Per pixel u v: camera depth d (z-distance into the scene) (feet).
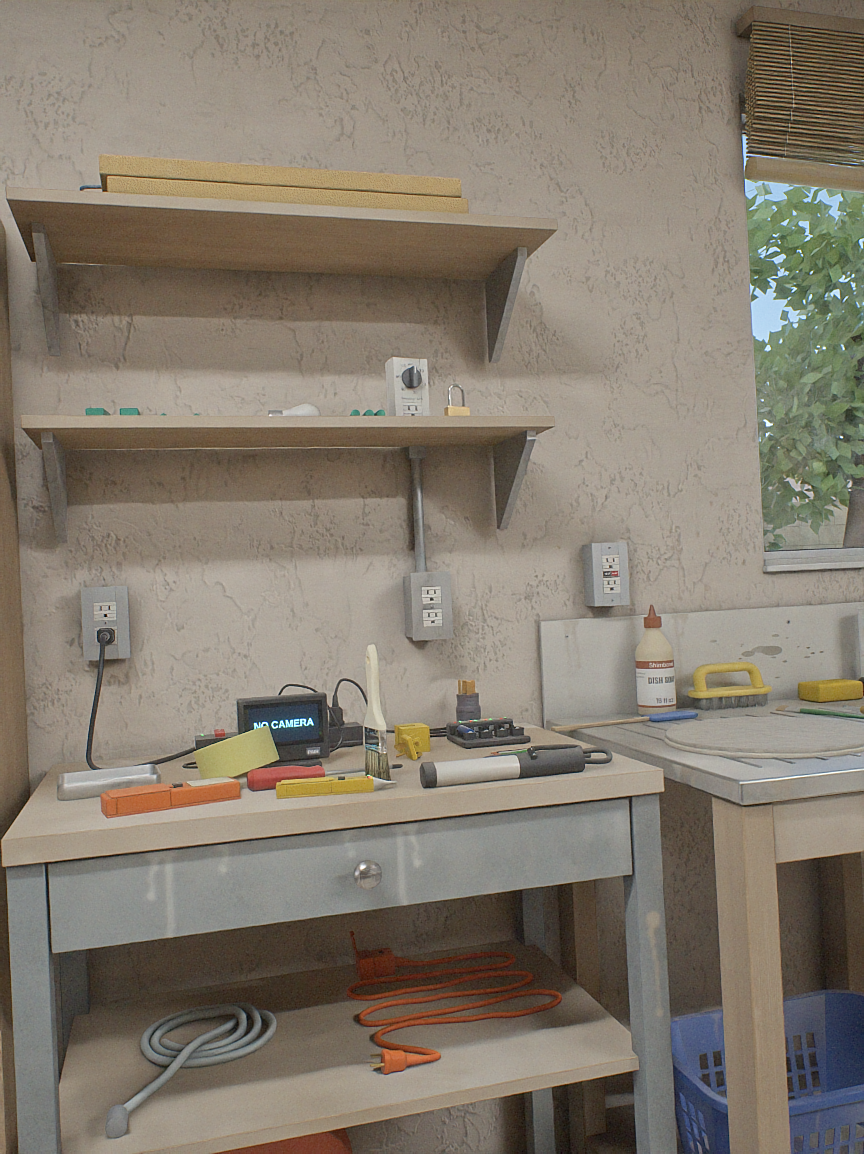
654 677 5.684
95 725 5.145
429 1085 4.019
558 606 5.860
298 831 3.717
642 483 6.028
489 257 5.318
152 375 5.263
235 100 5.416
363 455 5.563
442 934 5.622
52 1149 3.491
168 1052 4.346
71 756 5.110
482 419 4.993
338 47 5.579
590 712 5.847
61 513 4.864
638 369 6.039
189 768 4.693
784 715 5.486
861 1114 4.678
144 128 5.282
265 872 3.719
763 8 6.105
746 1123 3.920
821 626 6.290
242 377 5.391
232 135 5.407
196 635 5.294
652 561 6.034
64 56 5.181
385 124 5.642
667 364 6.093
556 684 5.793
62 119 5.171
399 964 5.222
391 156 5.648
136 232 4.713
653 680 5.686
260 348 5.421
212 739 4.914
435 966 5.279
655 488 6.051
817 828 3.959
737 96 6.271
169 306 5.295
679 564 6.083
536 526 5.834
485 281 5.692
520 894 5.532
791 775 3.886
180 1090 4.078
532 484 5.834
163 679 5.242
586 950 5.565
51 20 5.167
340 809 3.762
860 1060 5.560
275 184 4.622
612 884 5.912
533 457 5.840
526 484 5.824
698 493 6.130
